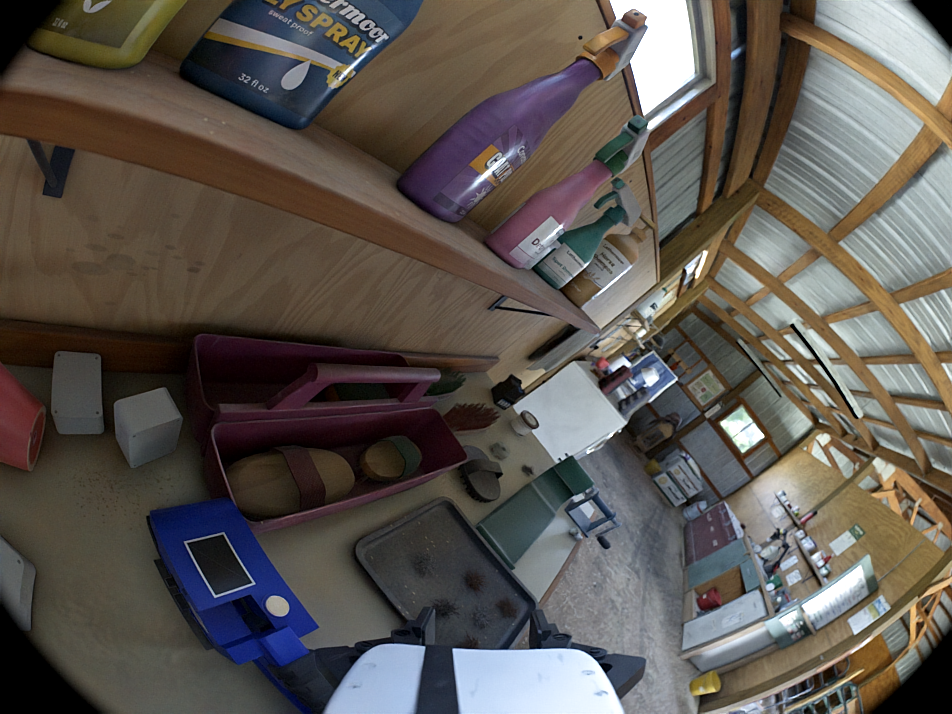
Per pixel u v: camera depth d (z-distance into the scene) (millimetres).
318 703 96
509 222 340
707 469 5217
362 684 62
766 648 1168
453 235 259
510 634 380
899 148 413
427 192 236
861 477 2204
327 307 468
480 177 243
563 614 1456
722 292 3544
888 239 821
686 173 1130
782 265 2086
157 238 219
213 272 298
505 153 233
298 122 157
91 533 126
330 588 297
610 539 2504
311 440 414
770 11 320
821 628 918
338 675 76
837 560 1500
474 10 200
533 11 220
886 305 1031
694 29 448
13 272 90
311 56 120
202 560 151
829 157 836
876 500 1628
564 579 1732
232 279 323
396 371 405
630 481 4017
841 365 2279
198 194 220
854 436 2825
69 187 109
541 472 884
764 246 2083
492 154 227
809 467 3426
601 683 65
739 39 502
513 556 535
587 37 272
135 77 55
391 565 380
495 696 60
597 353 3268
